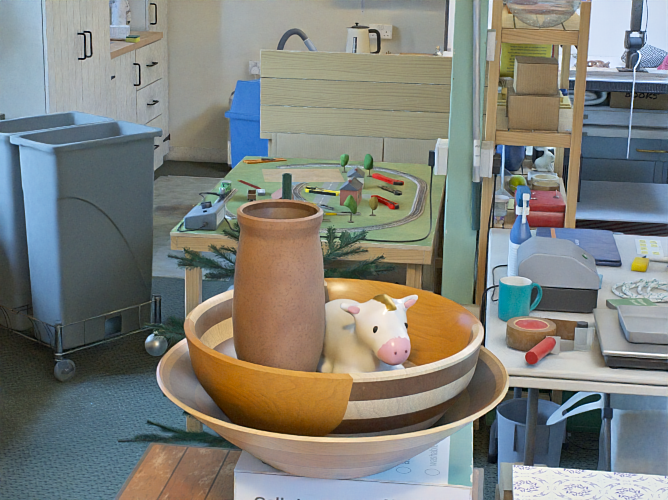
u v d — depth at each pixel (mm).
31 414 4290
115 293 4676
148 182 4681
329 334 1357
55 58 5745
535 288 3113
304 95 5281
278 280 1260
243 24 8102
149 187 4690
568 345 2888
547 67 3965
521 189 3279
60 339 4521
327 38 8056
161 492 1426
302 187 4473
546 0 4718
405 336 1280
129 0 7670
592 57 6809
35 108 5708
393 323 1283
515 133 3970
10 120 4793
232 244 3846
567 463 4008
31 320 4772
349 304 1294
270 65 5266
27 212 4527
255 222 1252
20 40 5633
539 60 4030
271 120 5327
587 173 7135
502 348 2865
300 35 6601
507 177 4816
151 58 7499
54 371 4554
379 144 5228
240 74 8190
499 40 3895
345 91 5254
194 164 8286
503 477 3496
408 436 1200
